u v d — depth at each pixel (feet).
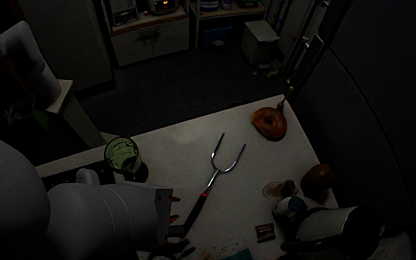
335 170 2.081
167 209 0.916
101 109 5.348
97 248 0.423
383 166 1.415
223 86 5.906
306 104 2.324
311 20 4.570
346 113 1.760
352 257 0.980
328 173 1.698
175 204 1.782
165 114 5.409
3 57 1.247
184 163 1.950
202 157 1.987
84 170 0.773
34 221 0.227
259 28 5.613
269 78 6.169
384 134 1.369
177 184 1.861
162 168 1.914
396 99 1.171
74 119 2.597
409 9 0.783
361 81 1.482
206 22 6.306
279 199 1.853
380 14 1.052
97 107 5.365
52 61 3.966
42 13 2.889
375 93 1.368
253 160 2.006
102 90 5.529
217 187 1.874
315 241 1.100
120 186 0.679
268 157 2.028
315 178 1.736
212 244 1.650
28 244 0.212
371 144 1.526
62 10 3.099
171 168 1.920
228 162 1.982
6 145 0.274
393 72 1.133
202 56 6.352
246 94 5.848
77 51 4.114
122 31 4.846
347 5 1.341
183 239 1.653
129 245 0.568
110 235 0.470
